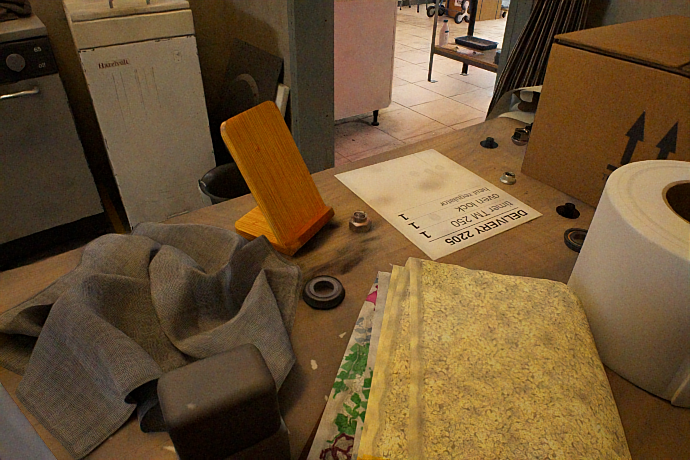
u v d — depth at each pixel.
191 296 0.314
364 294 0.366
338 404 0.255
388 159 0.564
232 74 2.225
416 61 4.125
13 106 1.391
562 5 0.784
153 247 0.357
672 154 0.396
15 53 1.326
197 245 0.397
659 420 0.272
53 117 1.479
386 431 0.223
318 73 1.863
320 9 1.726
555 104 0.473
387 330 0.279
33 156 1.496
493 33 5.226
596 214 0.315
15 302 0.351
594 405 0.235
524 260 0.403
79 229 1.805
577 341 0.270
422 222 0.449
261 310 0.311
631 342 0.284
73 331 0.275
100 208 1.727
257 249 0.383
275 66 1.918
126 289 0.319
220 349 0.286
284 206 0.404
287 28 1.763
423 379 0.245
